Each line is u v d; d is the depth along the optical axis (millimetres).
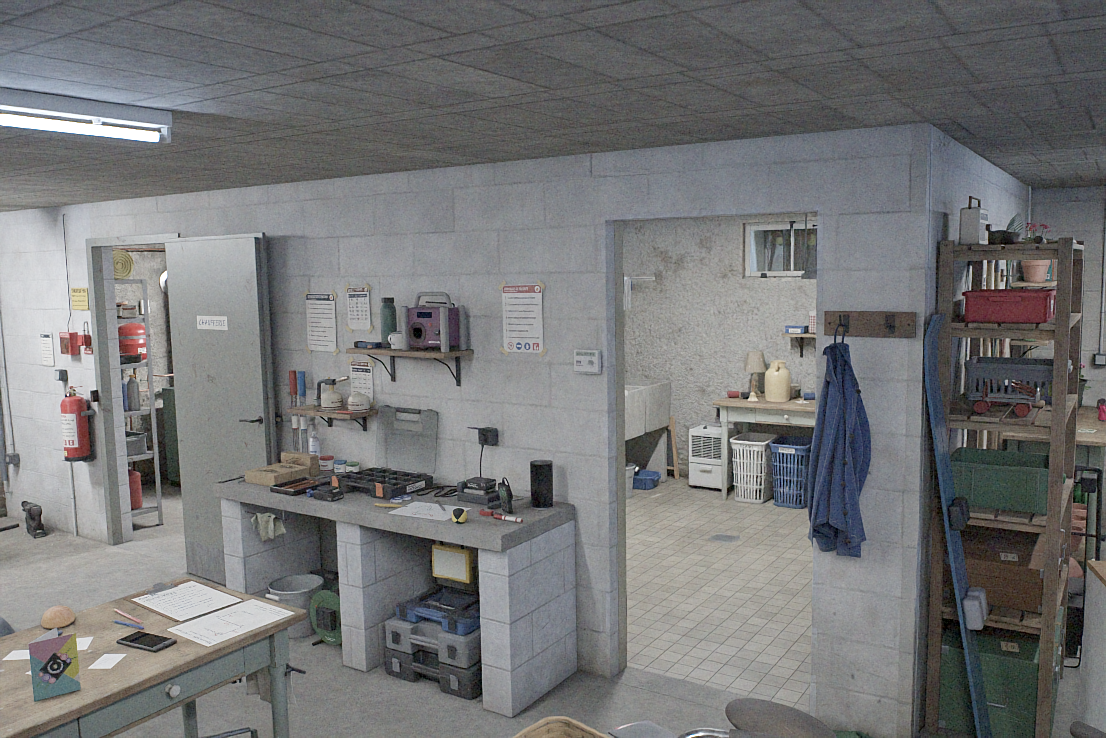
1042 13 1711
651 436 7622
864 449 3261
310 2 1571
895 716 3341
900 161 3138
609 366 3878
